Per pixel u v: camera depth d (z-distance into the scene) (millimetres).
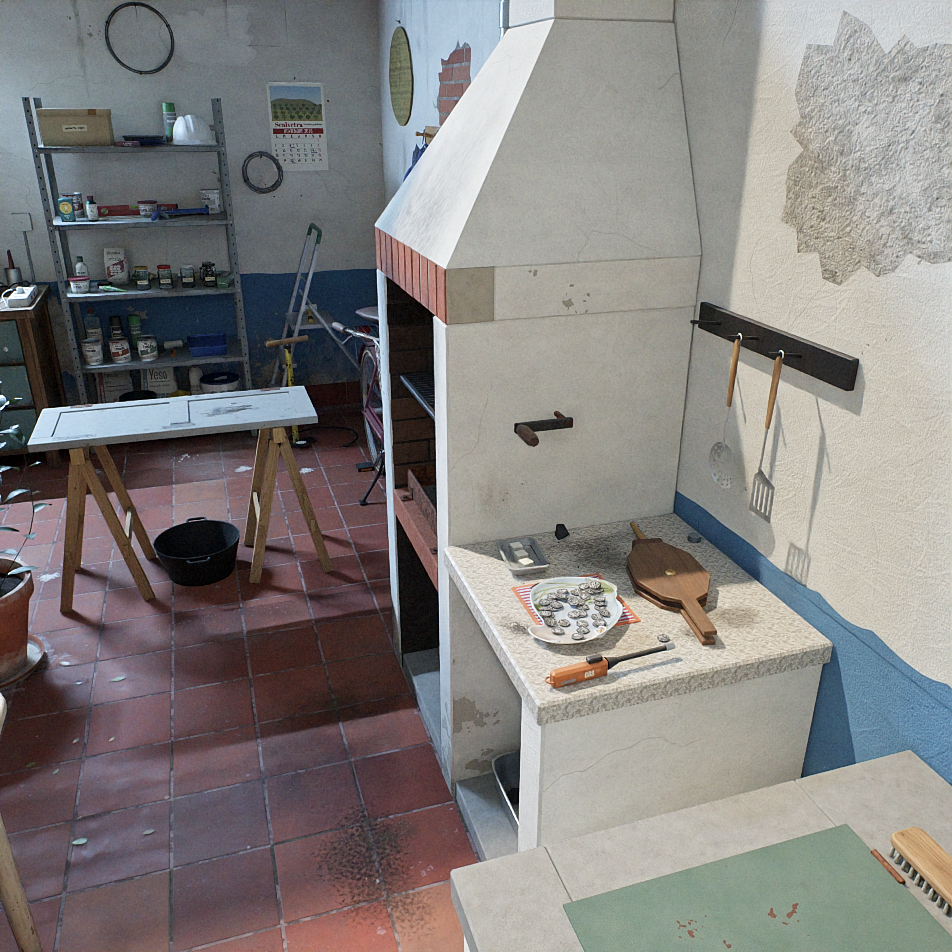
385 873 2151
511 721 2342
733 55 1778
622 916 1206
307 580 3473
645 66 1943
